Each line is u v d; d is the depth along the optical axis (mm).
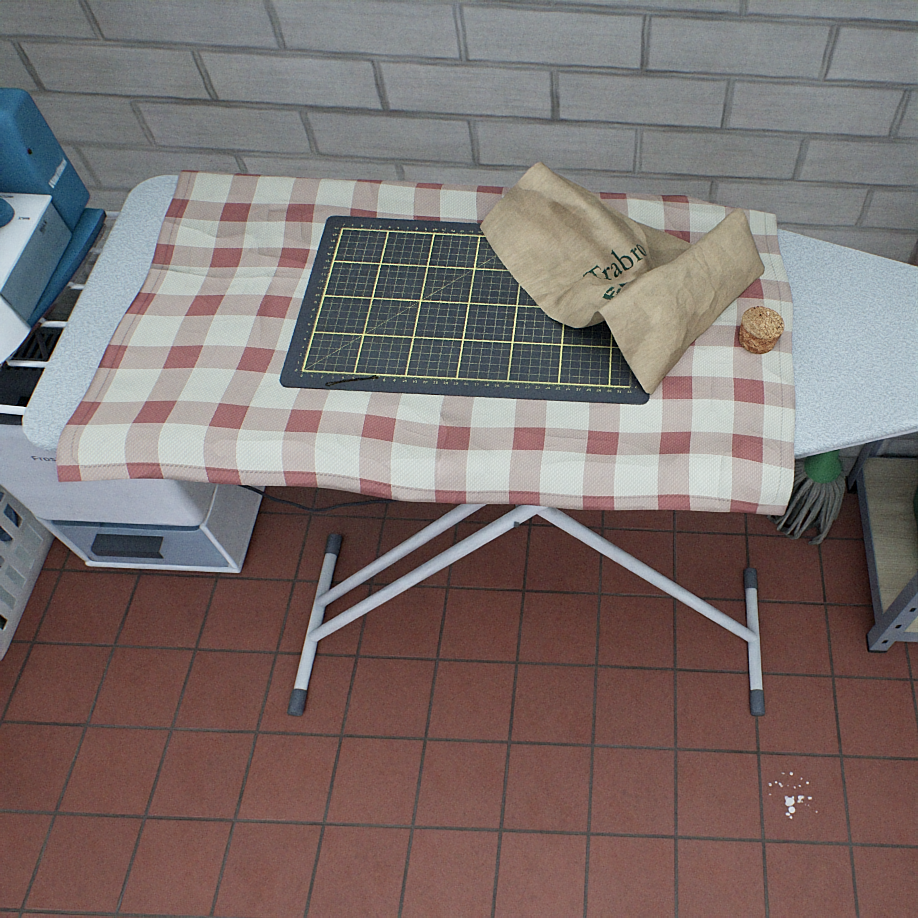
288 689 1553
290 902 1375
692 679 1592
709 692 1581
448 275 888
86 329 836
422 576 1317
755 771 1510
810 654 1627
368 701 1547
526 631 1628
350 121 1127
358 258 895
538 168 841
